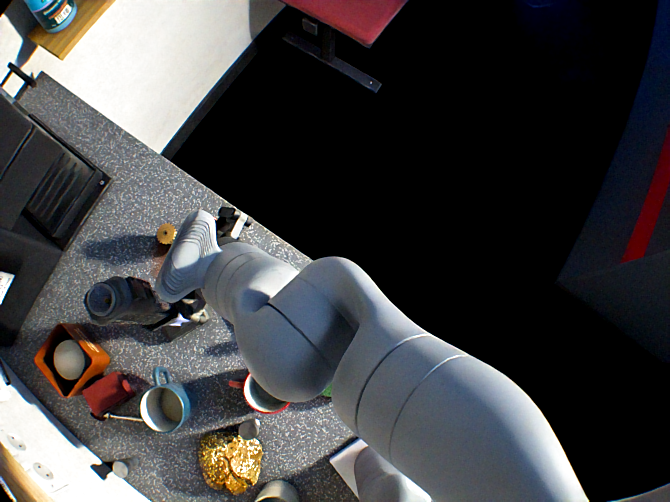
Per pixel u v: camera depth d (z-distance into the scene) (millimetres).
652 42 1843
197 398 752
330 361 286
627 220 1306
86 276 787
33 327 766
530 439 166
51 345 717
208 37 1487
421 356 219
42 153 589
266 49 1861
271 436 749
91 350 711
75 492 575
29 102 847
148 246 799
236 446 715
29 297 740
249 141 1786
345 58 1861
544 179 1793
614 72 1906
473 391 192
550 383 1653
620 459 1598
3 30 685
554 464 155
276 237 808
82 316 774
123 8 1032
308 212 1743
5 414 600
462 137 1813
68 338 760
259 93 1824
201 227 412
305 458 744
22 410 662
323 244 1724
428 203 1761
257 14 1668
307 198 1752
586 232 1603
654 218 1124
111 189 816
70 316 773
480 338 1678
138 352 767
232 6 1485
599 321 1698
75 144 830
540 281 1720
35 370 752
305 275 305
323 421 756
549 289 1716
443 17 1915
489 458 165
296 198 1751
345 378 234
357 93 1833
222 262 408
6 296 667
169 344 771
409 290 1702
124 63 1187
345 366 238
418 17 1910
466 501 166
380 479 543
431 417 191
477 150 1805
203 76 1624
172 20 1254
